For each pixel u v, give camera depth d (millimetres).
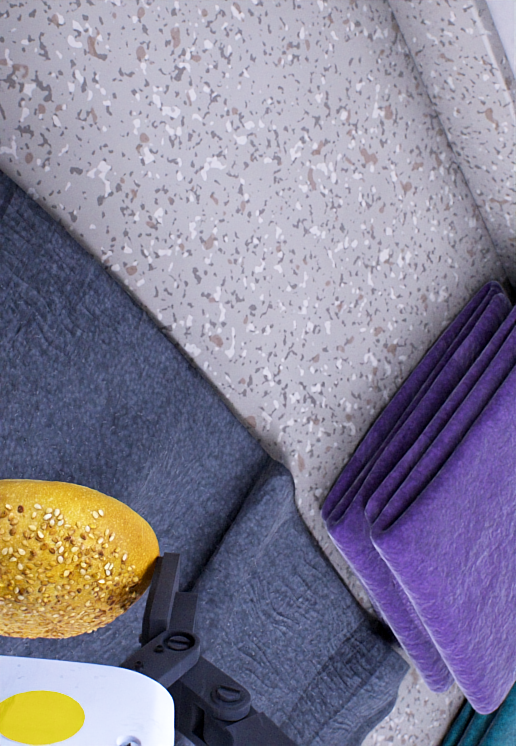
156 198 521
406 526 585
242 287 569
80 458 505
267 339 588
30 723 229
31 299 474
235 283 565
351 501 628
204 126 535
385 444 648
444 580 608
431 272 681
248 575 596
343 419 643
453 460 609
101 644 533
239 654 604
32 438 487
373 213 634
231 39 539
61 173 482
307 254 600
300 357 609
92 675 251
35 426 487
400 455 635
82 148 488
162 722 240
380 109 624
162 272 530
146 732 233
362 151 619
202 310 552
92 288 495
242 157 556
